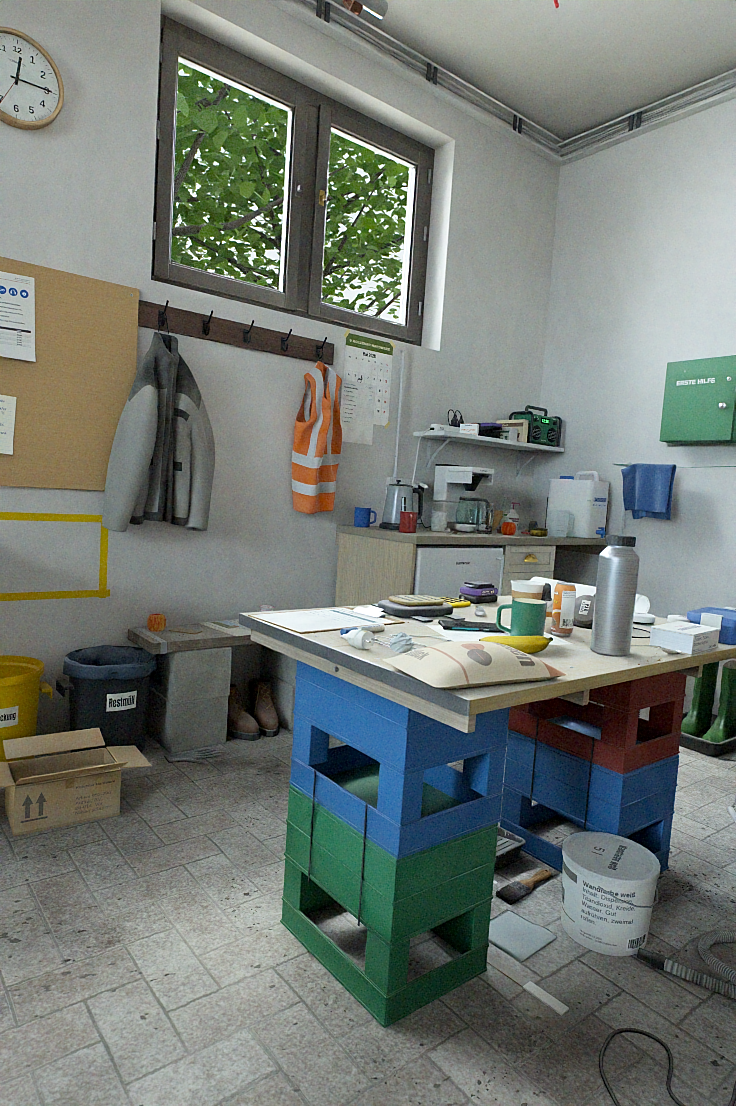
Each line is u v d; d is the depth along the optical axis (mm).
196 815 2199
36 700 2402
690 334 3558
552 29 3172
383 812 1375
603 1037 1390
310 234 3341
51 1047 1279
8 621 2561
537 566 3540
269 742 2863
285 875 1669
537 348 4237
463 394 3889
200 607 3034
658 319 3695
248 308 3020
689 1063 1339
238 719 2891
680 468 3602
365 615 1810
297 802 1625
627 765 1856
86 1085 1204
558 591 1707
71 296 2557
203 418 2861
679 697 1989
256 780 2488
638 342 3786
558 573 4204
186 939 1603
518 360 4142
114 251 2650
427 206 3771
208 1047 1302
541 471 4301
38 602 2619
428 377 3712
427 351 3688
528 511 4354
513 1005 1462
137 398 2616
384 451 3580
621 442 3869
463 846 1464
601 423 3968
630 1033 1405
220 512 3044
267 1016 1387
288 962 1548
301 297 3348
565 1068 1307
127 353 2704
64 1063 1246
